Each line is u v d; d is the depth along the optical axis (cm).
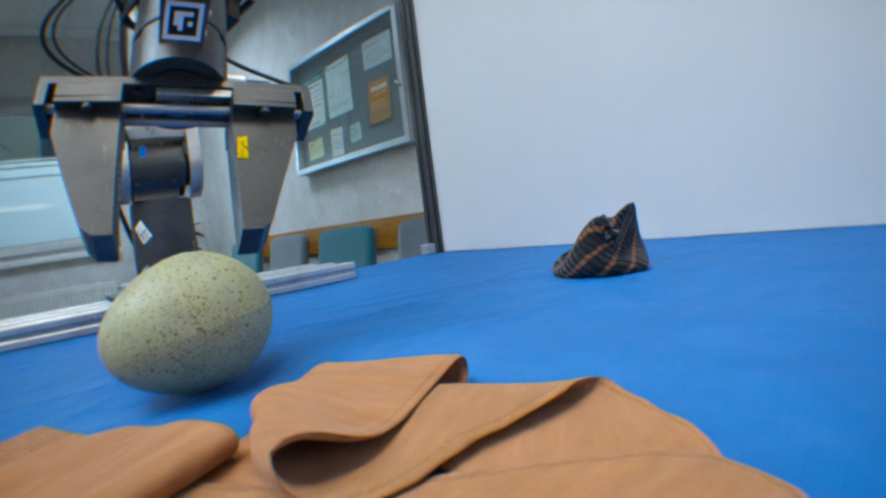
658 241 55.4
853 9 38.5
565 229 67.5
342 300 40.4
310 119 26.0
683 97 53.7
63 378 21.0
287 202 288.3
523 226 72.2
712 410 11.4
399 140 205.6
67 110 18.2
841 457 7.7
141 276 16.5
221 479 10.3
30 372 22.5
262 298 19.0
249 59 305.3
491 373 17.4
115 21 293.9
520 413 11.7
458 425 11.4
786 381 12.0
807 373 12.1
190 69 21.9
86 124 18.4
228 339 16.9
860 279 21.2
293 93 24.6
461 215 80.1
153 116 22.5
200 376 16.4
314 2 247.6
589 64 61.3
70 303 289.7
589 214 64.7
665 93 55.1
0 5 215.0
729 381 12.9
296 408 12.0
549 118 66.7
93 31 296.9
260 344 18.7
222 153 349.9
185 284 16.3
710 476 7.9
